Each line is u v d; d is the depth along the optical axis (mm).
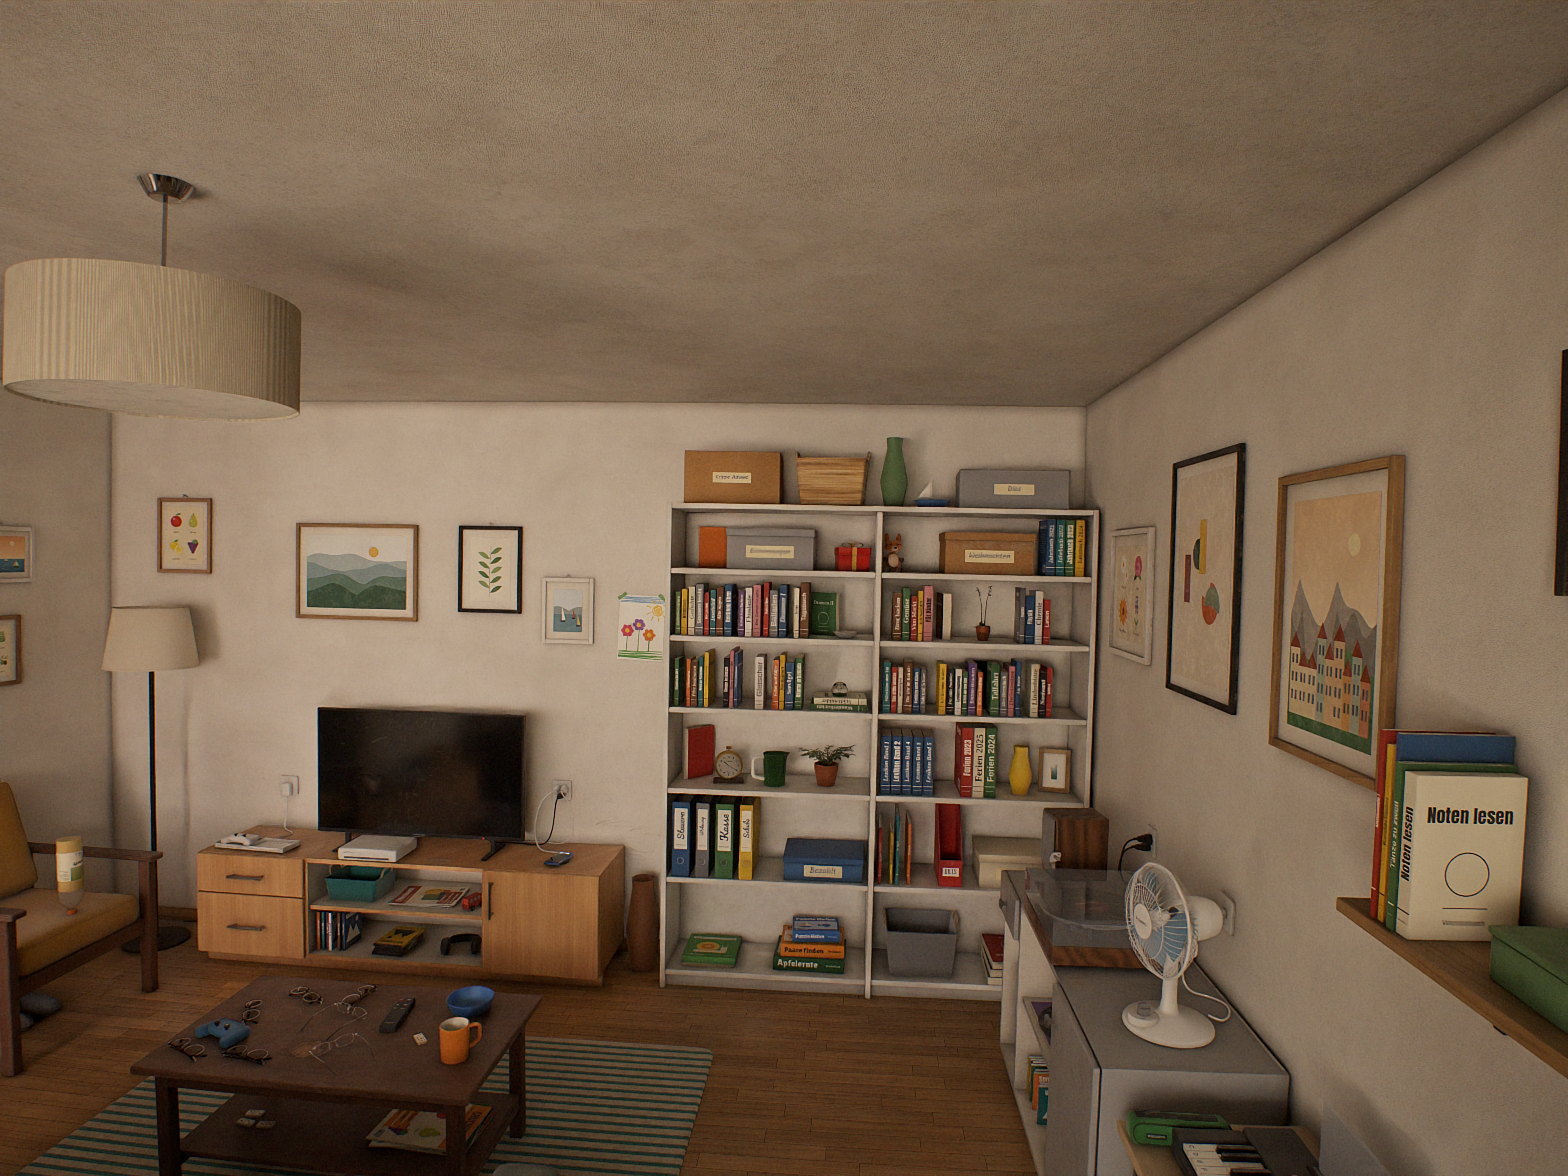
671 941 3914
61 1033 3217
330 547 4176
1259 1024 2104
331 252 2063
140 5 1101
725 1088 3061
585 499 4095
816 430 4016
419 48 1210
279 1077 2302
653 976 3884
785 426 4025
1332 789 1820
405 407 4141
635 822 4121
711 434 4048
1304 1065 1883
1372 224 1708
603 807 4129
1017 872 3215
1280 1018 2001
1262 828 2133
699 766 3956
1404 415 1601
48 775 3925
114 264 1445
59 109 1368
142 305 1464
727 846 3761
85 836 4130
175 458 4226
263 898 3801
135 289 1458
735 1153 2716
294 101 1355
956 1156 2720
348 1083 2291
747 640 3722
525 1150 2690
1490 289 1373
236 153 1537
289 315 1693
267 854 3829
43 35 1161
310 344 3002
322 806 3988
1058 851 3020
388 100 1354
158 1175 2491
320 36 1179
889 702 3716
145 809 4287
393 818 3966
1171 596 2772
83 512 4092
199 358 1519
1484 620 1378
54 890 3507
